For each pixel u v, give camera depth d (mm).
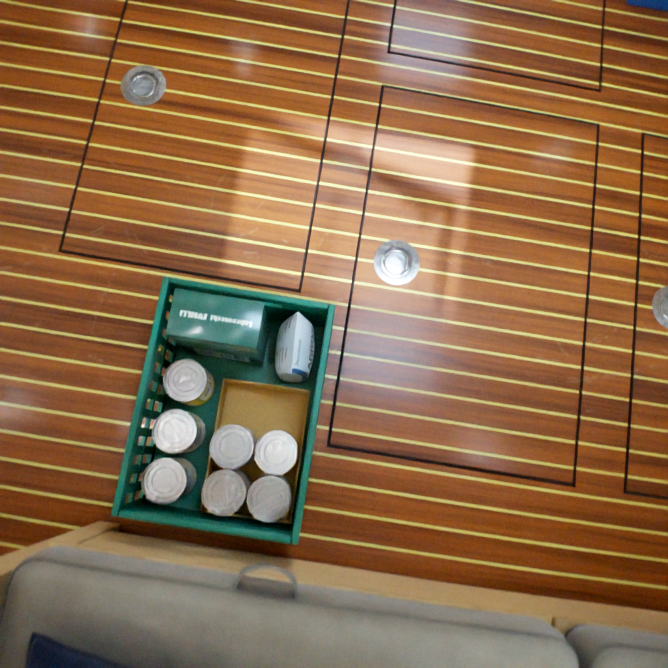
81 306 1177
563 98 1325
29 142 1238
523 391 1191
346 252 1228
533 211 1268
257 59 1302
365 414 1165
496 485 1153
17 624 629
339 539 1118
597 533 1145
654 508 1160
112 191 1226
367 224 1242
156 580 657
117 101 1266
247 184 1245
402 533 1126
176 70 1287
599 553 1138
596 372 1207
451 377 1189
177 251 1209
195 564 752
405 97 1304
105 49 1288
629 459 1176
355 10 1339
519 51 1342
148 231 1214
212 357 1159
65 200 1217
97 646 627
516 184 1278
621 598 1123
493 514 1142
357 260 1226
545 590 1119
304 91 1293
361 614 658
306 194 1248
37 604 633
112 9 1308
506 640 658
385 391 1176
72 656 570
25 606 632
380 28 1334
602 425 1186
